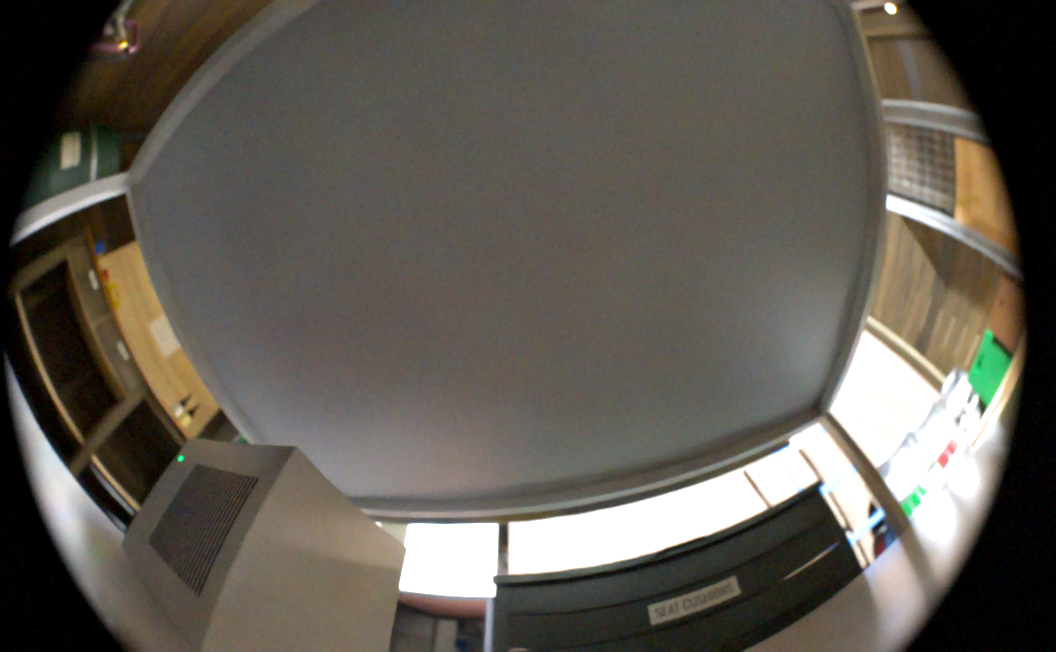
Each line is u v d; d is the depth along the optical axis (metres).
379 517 0.791
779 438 0.627
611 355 0.519
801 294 0.452
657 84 0.302
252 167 0.340
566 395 0.563
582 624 0.497
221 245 0.402
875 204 0.308
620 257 0.433
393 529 1.840
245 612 0.117
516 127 0.345
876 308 1.383
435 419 0.598
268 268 0.432
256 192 0.363
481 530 1.754
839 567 0.285
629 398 0.570
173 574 0.095
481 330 0.494
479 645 3.457
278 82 0.274
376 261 0.435
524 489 0.732
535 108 0.331
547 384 0.549
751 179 0.357
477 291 0.461
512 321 0.486
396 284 0.454
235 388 0.589
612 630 0.460
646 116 0.329
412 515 0.761
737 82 0.279
